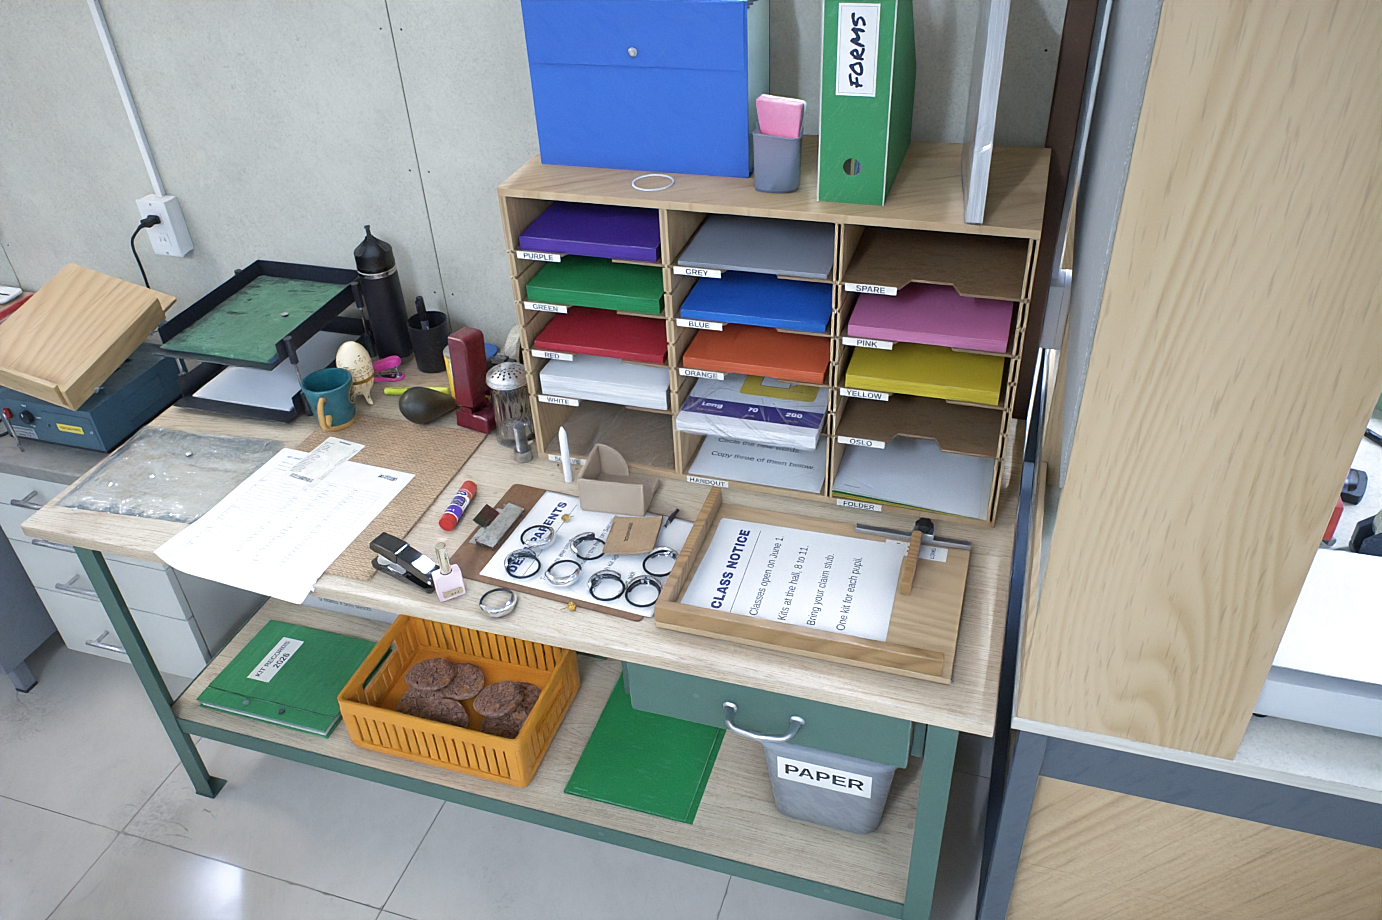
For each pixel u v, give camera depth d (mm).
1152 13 849
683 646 1436
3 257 2441
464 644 2088
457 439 1864
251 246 2186
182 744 2082
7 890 2024
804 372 1556
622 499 1650
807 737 1466
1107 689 1238
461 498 1692
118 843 2097
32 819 2154
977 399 1492
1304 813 1282
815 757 1629
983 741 2193
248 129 2020
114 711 2381
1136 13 1019
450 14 1758
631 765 1887
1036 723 1304
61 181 2248
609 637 1457
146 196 2177
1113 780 1350
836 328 1490
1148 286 952
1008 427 1495
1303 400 968
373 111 1911
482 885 1982
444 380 2040
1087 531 1121
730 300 1574
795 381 1566
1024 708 1296
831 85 1339
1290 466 1009
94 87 2077
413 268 2088
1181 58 840
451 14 1758
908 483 1664
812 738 1464
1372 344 920
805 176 1507
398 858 2038
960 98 1582
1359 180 850
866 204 1414
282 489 1768
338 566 1601
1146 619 1163
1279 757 1242
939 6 1519
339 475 1792
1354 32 795
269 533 1673
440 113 1871
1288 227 887
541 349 1683
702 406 1643
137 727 2339
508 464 1803
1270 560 1073
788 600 1480
